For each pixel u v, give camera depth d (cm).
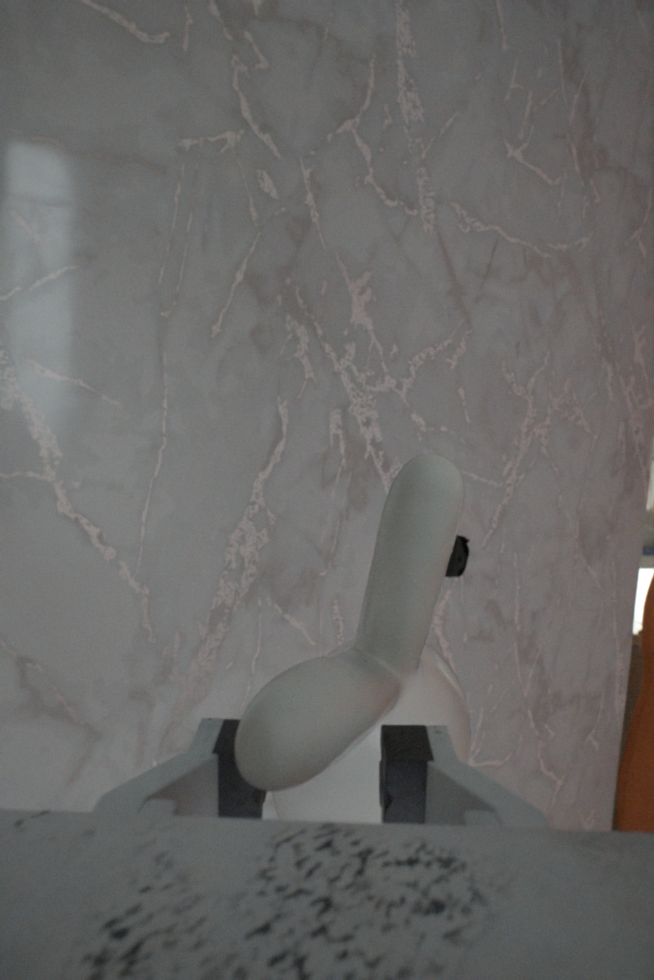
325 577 47.8
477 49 49.5
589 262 59.8
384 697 14.3
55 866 8.4
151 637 41.0
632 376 65.7
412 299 49.0
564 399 60.2
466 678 57.6
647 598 71.9
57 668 38.1
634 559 70.1
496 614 58.7
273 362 43.3
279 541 45.3
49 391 36.0
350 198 44.9
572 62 55.3
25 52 33.3
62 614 37.8
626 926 7.6
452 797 11.9
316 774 11.8
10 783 37.4
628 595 70.3
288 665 47.0
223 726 13.8
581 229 58.6
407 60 46.1
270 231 42.0
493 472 56.2
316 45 42.1
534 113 53.6
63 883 8.1
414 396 50.3
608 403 64.0
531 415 57.9
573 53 55.2
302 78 41.9
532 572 60.8
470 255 51.6
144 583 40.3
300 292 43.7
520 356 56.2
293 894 8.0
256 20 39.7
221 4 38.4
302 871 8.3
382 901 7.9
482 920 7.6
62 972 6.9
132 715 41.0
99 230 36.3
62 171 34.9
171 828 9.2
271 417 43.7
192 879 8.2
